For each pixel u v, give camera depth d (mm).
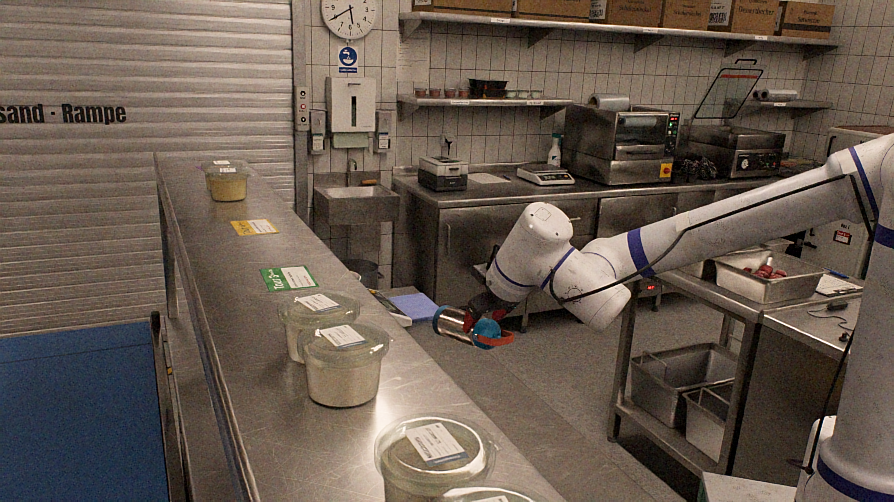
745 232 1194
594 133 4156
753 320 2244
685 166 4576
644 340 4141
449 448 497
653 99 4851
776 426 2198
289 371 726
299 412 648
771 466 2229
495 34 4174
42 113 3231
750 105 4953
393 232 4274
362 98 3812
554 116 4536
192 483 1250
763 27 4693
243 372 719
